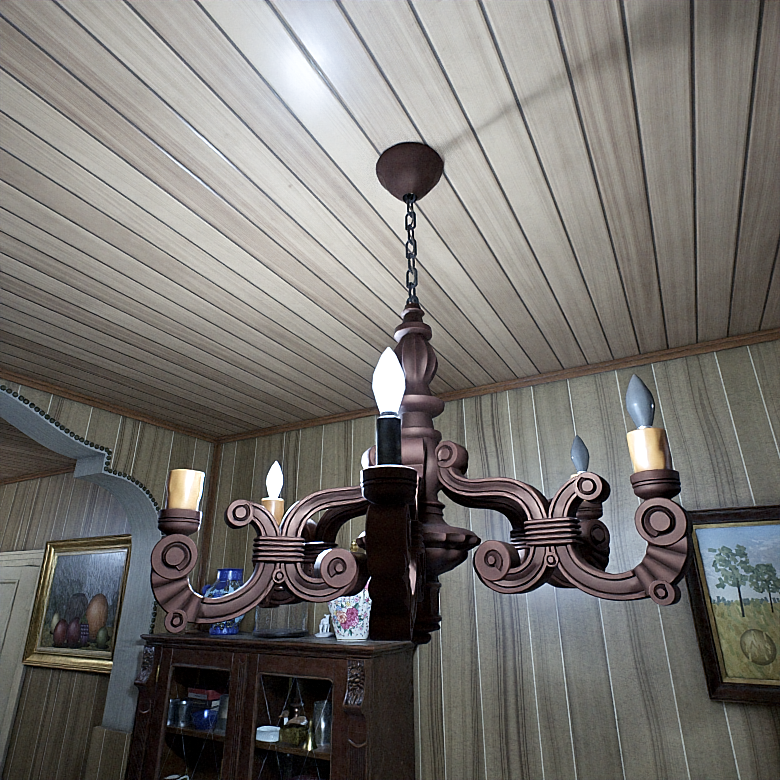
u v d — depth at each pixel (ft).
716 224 4.148
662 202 3.912
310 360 6.540
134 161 3.525
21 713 10.089
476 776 5.888
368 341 6.052
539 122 3.243
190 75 2.942
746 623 5.123
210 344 6.111
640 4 2.595
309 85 3.002
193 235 4.254
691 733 5.090
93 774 7.403
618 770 5.277
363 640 6.383
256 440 9.336
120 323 5.630
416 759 6.262
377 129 3.288
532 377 7.003
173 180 3.688
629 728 5.343
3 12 2.620
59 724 9.474
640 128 3.288
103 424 7.898
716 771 4.912
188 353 6.338
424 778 6.149
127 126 3.261
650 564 1.950
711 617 5.255
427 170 3.436
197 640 7.001
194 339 5.990
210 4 2.588
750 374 5.836
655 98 3.089
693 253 4.502
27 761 9.574
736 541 5.352
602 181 3.710
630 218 4.078
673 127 3.282
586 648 5.762
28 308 5.329
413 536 1.882
